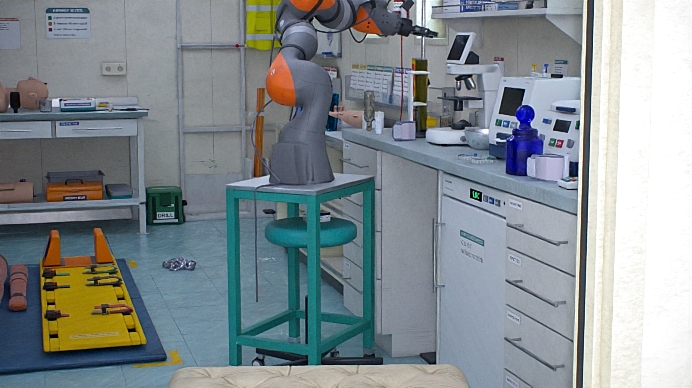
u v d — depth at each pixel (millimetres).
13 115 6868
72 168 7701
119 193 7281
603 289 1458
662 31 1401
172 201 7579
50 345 4380
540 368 2977
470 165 3435
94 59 7639
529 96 3389
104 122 7059
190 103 7869
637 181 1419
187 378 2772
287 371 2844
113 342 4429
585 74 1475
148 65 7748
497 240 3273
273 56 7990
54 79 7583
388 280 4397
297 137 3962
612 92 1413
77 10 7559
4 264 5478
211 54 7865
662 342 1467
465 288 3536
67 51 7581
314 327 3852
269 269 6139
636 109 1404
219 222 7690
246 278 5913
